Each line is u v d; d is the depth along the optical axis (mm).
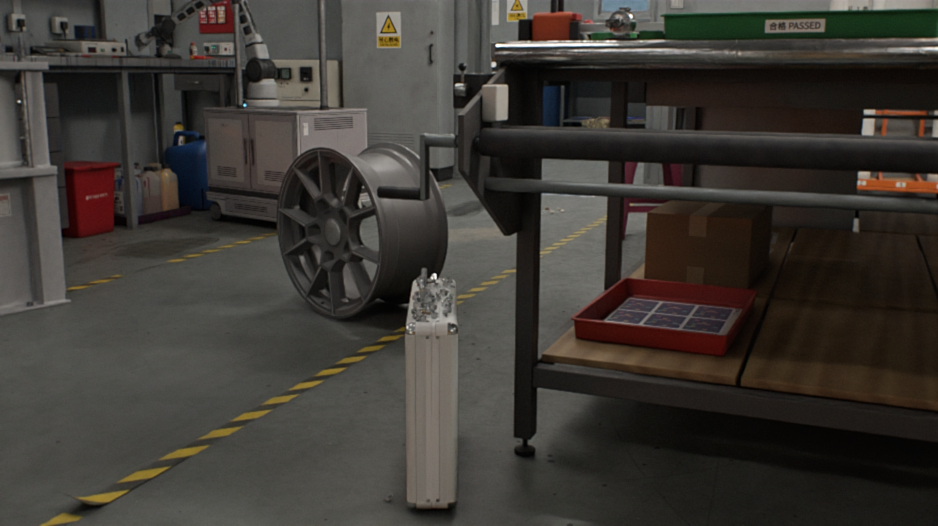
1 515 1760
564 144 1584
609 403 2367
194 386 2480
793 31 1658
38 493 1852
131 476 1926
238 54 4898
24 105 3190
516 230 1911
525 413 2016
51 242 3292
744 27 1690
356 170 2966
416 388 1715
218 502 1816
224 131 5020
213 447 2080
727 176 3810
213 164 5119
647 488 1886
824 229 3655
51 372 2590
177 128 7873
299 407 2329
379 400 2381
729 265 2652
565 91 12725
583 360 1996
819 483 1913
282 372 2598
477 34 7118
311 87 7048
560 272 3908
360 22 7049
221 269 3936
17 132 3242
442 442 1737
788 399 1805
